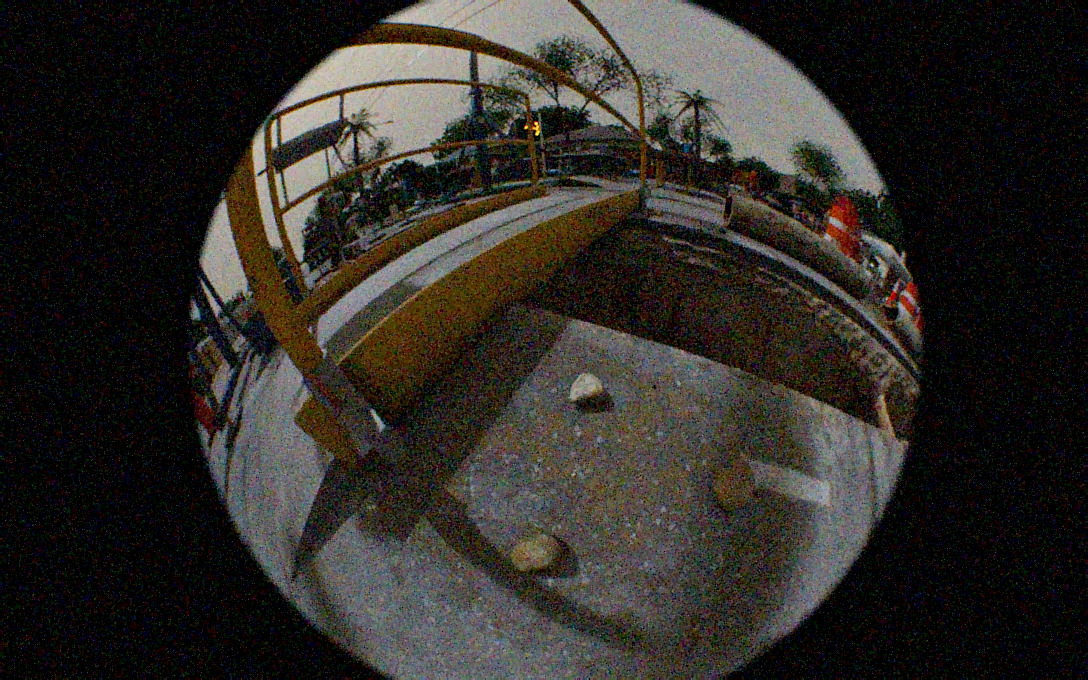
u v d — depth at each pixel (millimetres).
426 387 363
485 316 458
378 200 3233
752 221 1025
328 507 173
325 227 1295
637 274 1426
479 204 1280
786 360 1054
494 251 420
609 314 1685
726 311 1232
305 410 155
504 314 513
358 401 206
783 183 2079
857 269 483
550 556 164
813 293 746
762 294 1025
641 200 1425
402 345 300
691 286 1304
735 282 1113
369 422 207
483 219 1167
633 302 1563
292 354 115
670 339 1600
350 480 230
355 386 233
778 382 1156
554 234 592
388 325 269
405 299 520
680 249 1198
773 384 304
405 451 283
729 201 1185
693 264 1174
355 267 734
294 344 116
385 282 656
